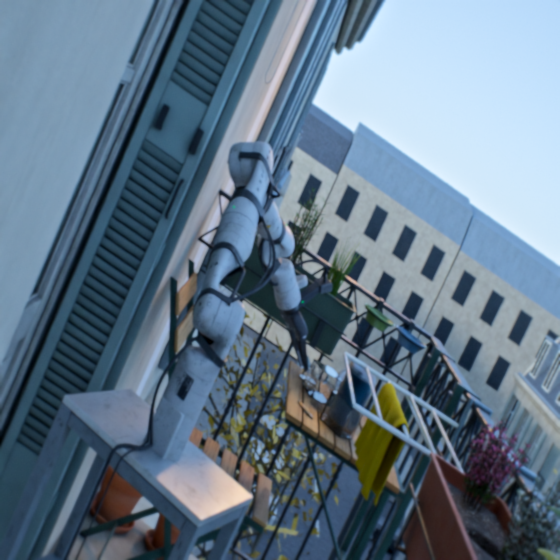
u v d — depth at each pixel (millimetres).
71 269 2405
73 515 2258
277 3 2337
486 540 1576
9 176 708
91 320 2379
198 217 2697
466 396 2377
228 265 2065
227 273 2086
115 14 805
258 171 2217
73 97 789
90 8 724
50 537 2508
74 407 1968
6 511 2434
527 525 1356
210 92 2312
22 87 647
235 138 2766
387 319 3036
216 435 3142
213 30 2297
